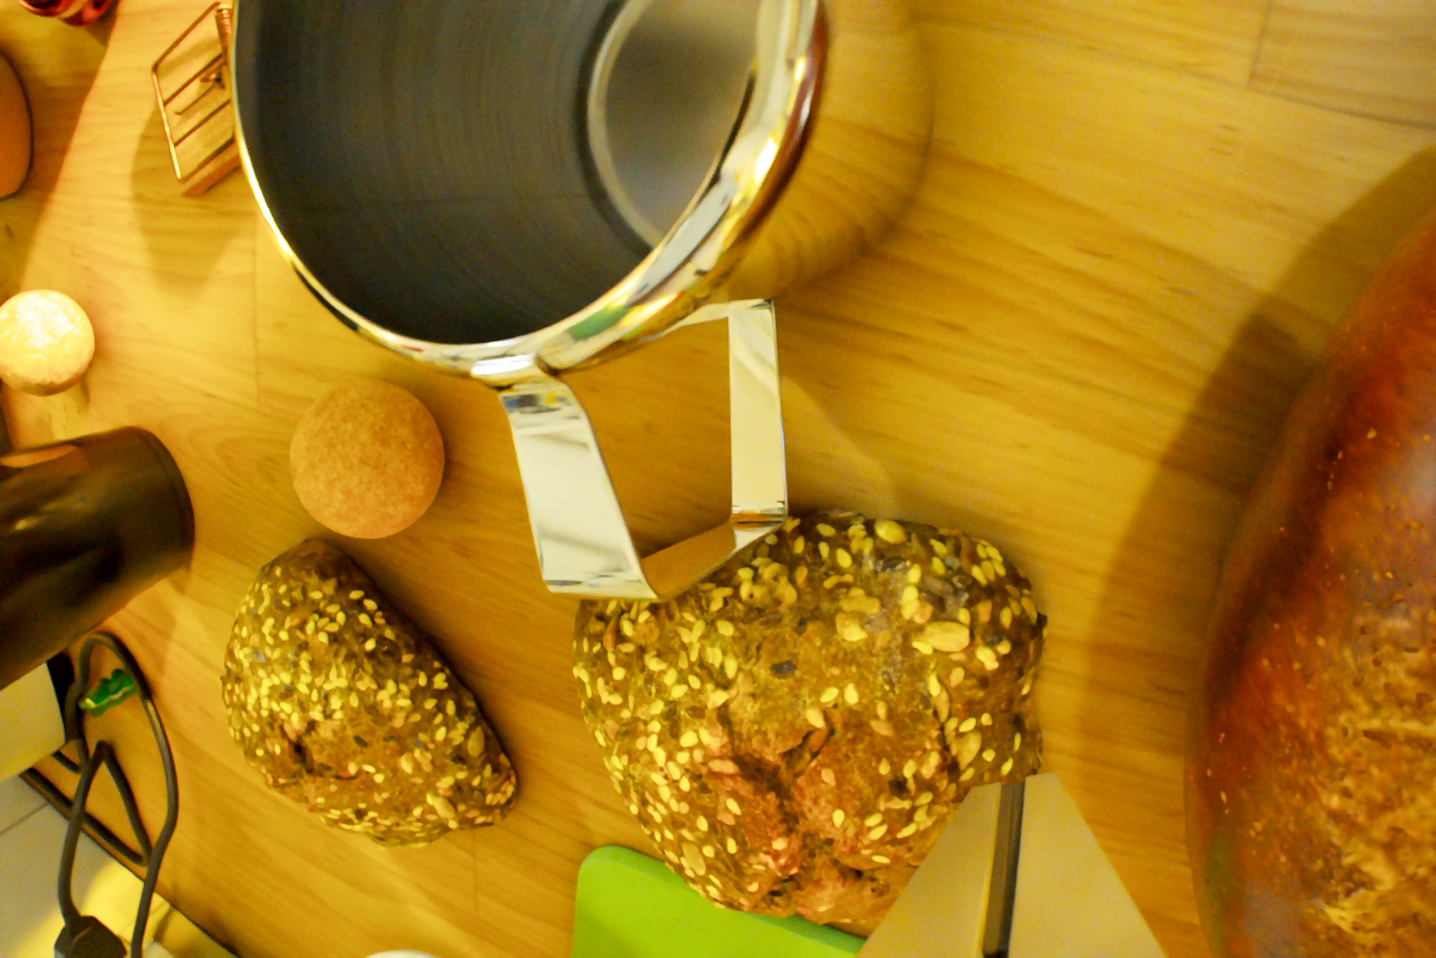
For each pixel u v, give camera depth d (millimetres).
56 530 210
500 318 110
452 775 223
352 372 214
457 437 207
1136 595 156
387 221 108
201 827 370
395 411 184
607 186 167
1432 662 79
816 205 81
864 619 151
